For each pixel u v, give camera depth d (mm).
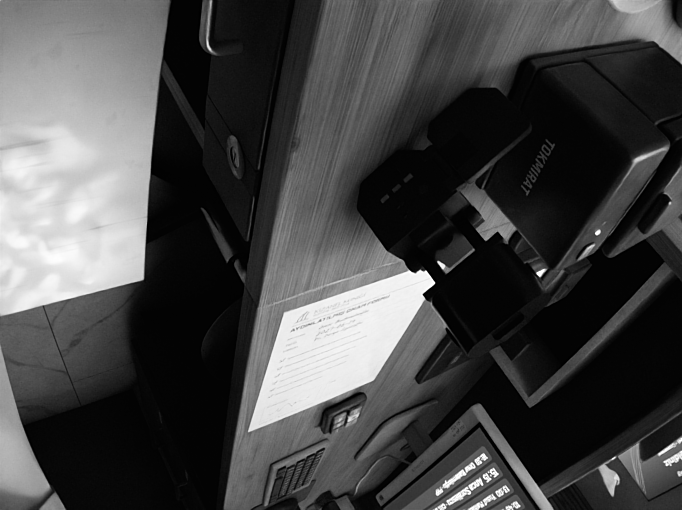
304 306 549
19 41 310
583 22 417
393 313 685
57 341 1604
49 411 1879
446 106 416
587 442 1068
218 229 1326
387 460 1583
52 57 333
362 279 570
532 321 1126
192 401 1586
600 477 4937
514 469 947
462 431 1043
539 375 1054
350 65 334
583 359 886
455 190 399
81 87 364
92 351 1744
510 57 407
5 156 368
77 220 458
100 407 1988
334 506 1461
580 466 910
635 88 418
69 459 1831
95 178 435
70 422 1918
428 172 412
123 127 412
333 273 528
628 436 803
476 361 1147
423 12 328
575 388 1066
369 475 1645
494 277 387
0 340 1452
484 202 579
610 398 992
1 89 327
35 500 228
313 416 854
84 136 398
